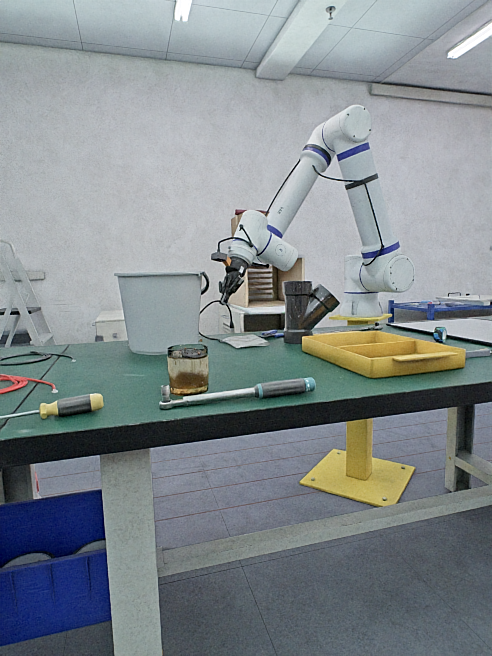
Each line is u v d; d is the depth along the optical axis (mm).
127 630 892
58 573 954
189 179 3369
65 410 703
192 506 1859
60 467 2271
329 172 3689
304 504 1852
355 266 1879
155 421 678
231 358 1154
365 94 3691
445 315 4220
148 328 1217
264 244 1506
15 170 3026
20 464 628
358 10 2654
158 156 3282
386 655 1120
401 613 1255
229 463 2267
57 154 3088
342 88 3626
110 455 835
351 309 1903
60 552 1216
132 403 774
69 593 970
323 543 1585
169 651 1148
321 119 3609
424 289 4113
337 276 3836
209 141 3375
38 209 3098
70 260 3201
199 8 2593
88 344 1451
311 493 1941
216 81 3332
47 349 1372
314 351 1146
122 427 663
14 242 3082
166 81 3230
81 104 3090
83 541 1231
